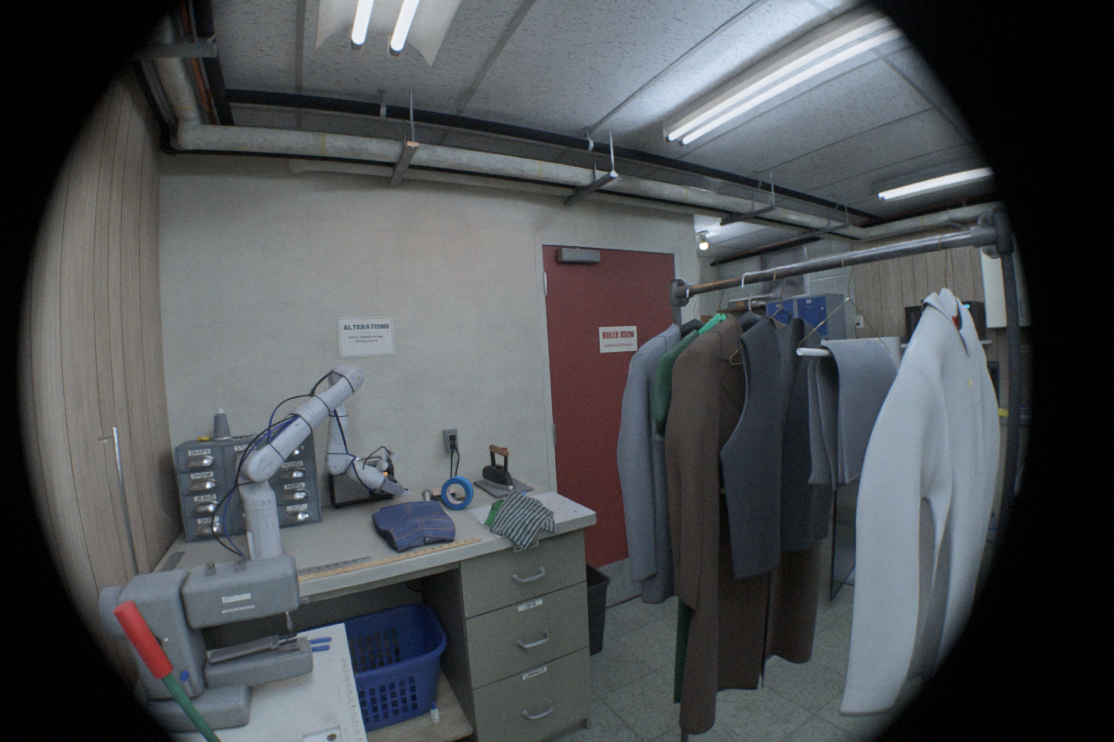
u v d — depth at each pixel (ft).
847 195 9.394
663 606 7.909
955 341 2.115
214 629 4.978
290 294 5.671
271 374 5.574
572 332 7.628
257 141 4.738
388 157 5.469
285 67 4.324
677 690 3.695
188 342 5.131
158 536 4.225
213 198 5.225
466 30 4.106
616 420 8.052
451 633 4.958
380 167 5.930
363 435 6.092
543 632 4.798
